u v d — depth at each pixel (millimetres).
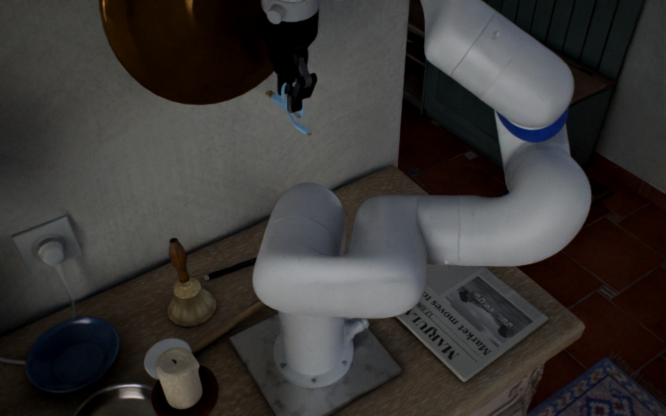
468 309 1030
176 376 622
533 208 665
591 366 2125
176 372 624
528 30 2930
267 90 1057
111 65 878
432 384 935
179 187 1068
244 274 1105
